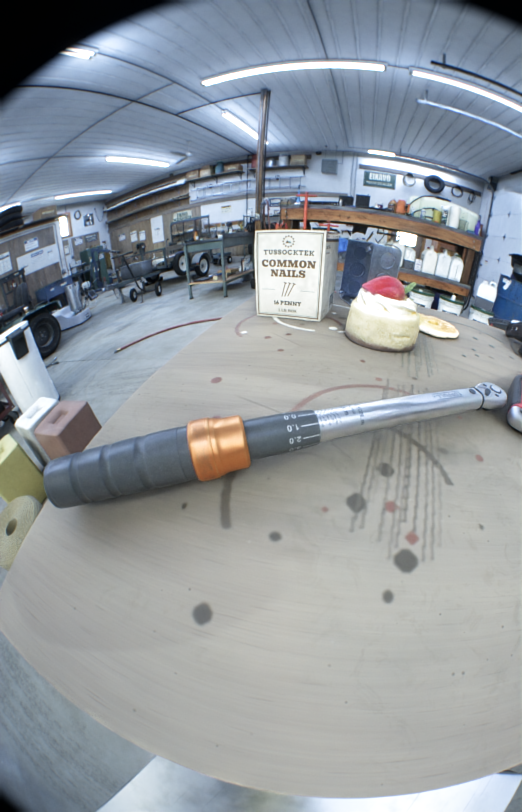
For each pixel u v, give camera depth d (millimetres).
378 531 110
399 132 2535
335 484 127
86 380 1569
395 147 3336
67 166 1472
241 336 250
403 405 139
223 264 2793
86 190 3154
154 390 178
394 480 131
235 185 5002
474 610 83
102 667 54
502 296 2483
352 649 75
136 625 71
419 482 131
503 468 141
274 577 93
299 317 292
